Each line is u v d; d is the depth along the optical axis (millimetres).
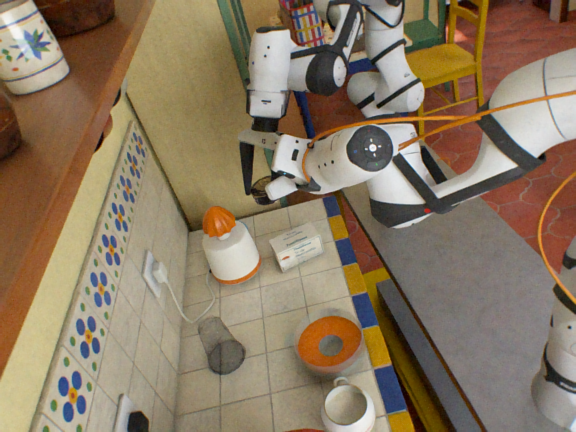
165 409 1009
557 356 867
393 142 705
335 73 1000
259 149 1444
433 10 3971
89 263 847
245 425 995
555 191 645
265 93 991
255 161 1468
